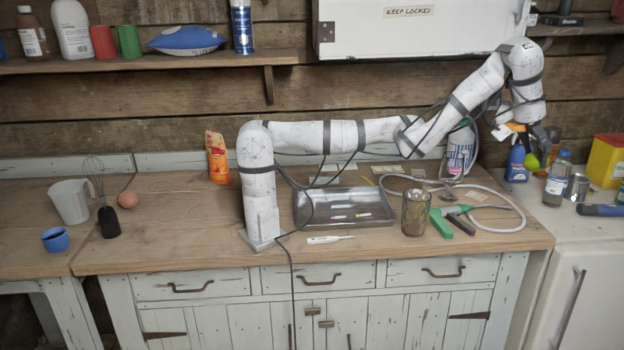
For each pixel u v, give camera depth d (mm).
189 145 1608
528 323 1384
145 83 1492
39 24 1275
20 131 1543
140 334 1292
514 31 1207
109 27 1297
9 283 1175
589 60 1549
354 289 1264
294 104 1559
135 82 1488
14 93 1480
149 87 1499
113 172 1611
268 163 1045
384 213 1290
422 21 1180
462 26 1192
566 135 1686
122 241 1192
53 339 1943
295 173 1578
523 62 910
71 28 1279
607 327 1323
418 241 1157
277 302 1267
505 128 1045
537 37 1376
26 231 1252
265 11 1404
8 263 1110
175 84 1500
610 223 1306
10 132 1543
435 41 1207
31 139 1560
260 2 1391
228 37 1379
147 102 1523
